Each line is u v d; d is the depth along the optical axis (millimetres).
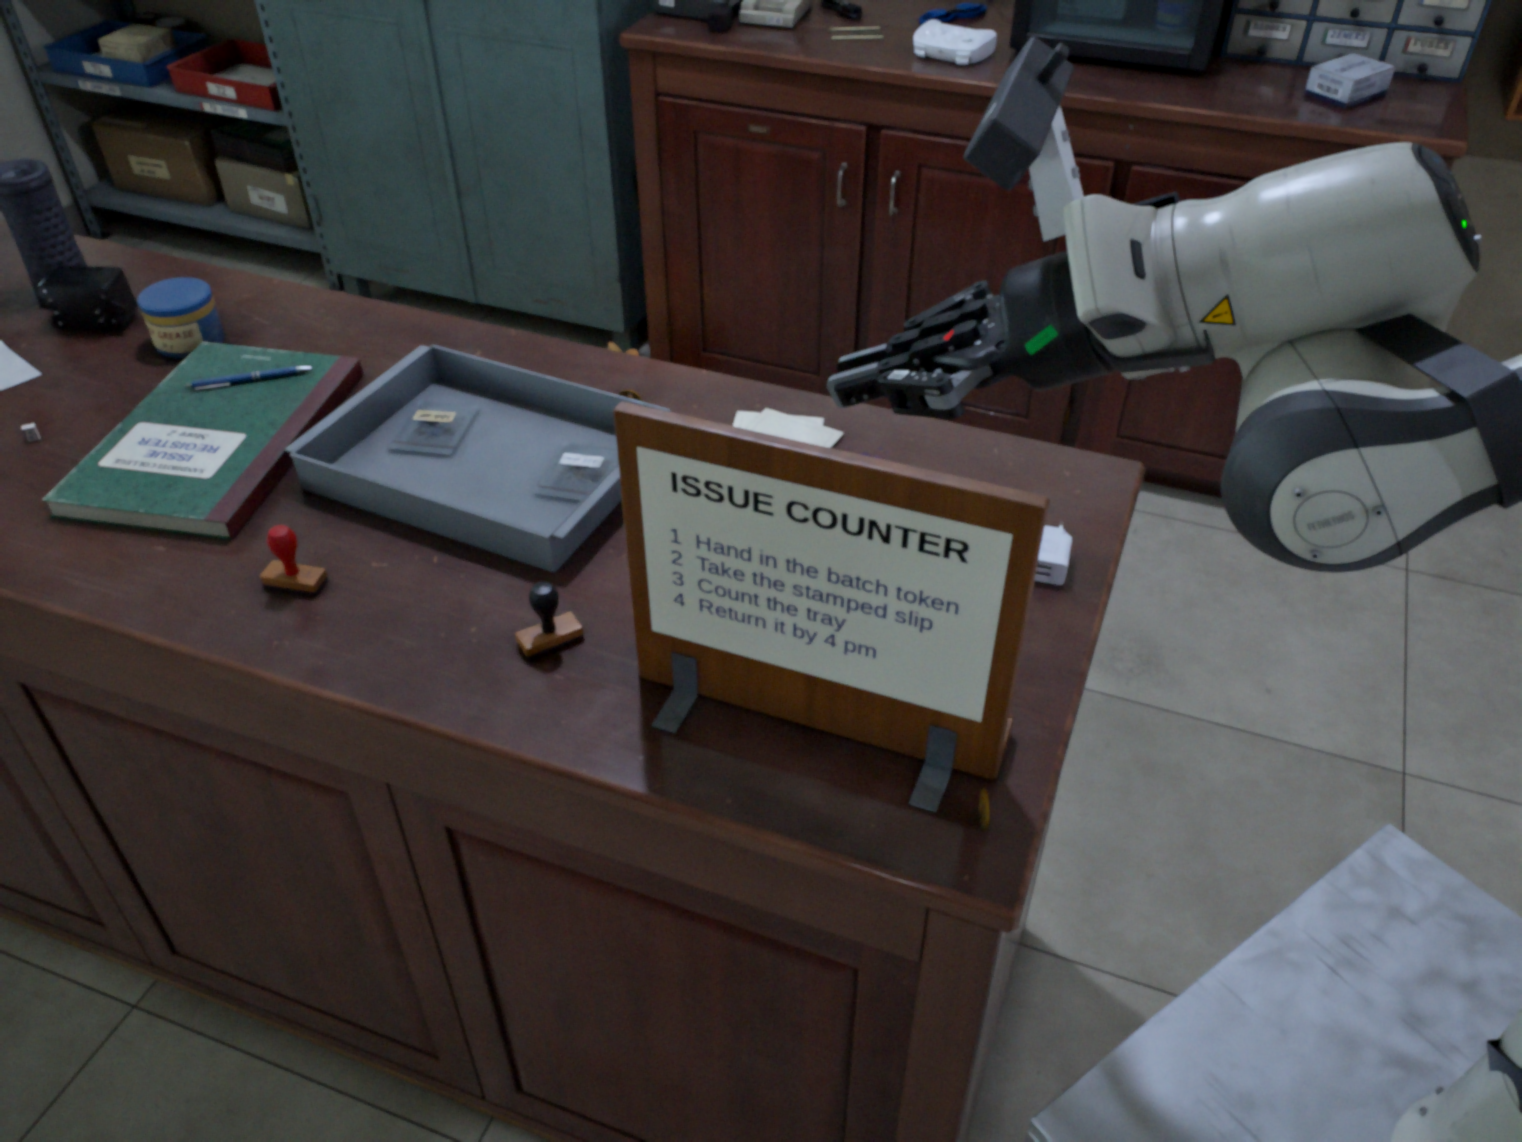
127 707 1375
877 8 2752
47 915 1900
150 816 1531
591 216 3026
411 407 1503
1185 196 2416
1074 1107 838
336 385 1503
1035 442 1452
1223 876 2098
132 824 1566
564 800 1127
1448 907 954
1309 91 2347
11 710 1489
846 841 1028
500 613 1236
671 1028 1369
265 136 3530
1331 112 2292
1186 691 2416
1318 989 902
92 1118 1799
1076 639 1206
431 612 1237
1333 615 2576
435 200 3173
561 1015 1452
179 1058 1865
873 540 953
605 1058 1480
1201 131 2345
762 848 1043
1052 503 1366
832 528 961
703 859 1102
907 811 1051
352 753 1216
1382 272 623
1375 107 2308
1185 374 2642
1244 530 657
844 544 966
